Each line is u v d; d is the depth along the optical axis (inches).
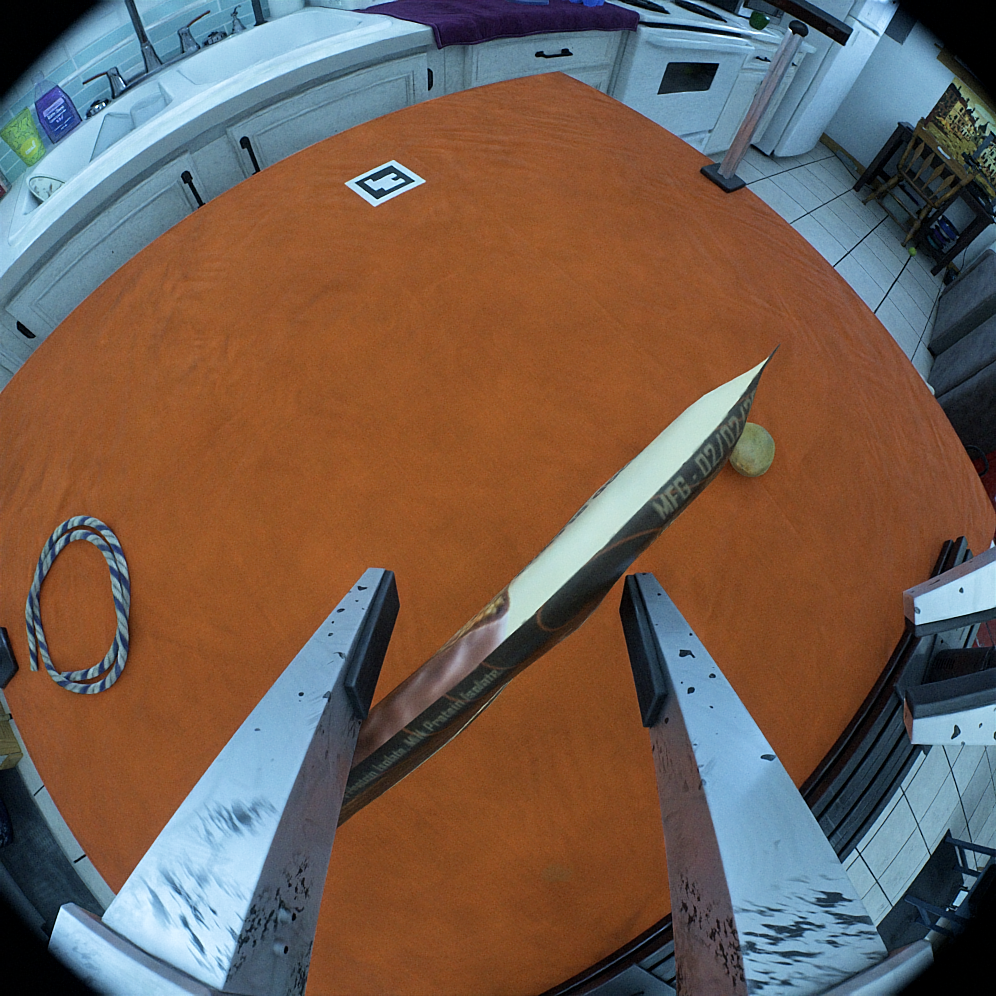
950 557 14.80
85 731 11.59
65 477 14.28
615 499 3.10
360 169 19.54
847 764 11.76
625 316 17.62
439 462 15.47
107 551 13.36
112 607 13.17
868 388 18.04
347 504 14.90
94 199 16.59
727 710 2.30
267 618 13.72
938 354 60.68
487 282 17.62
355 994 9.57
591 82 36.35
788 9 8.68
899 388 18.39
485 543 14.86
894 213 78.68
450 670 3.05
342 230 18.16
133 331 16.33
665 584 14.85
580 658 14.07
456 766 12.92
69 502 14.02
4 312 16.73
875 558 15.62
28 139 14.08
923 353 63.03
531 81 23.59
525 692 13.69
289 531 14.53
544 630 3.02
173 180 21.08
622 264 18.44
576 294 17.74
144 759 11.74
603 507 3.12
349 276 17.40
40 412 14.97
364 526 14.75
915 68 38.59
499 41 26.26
